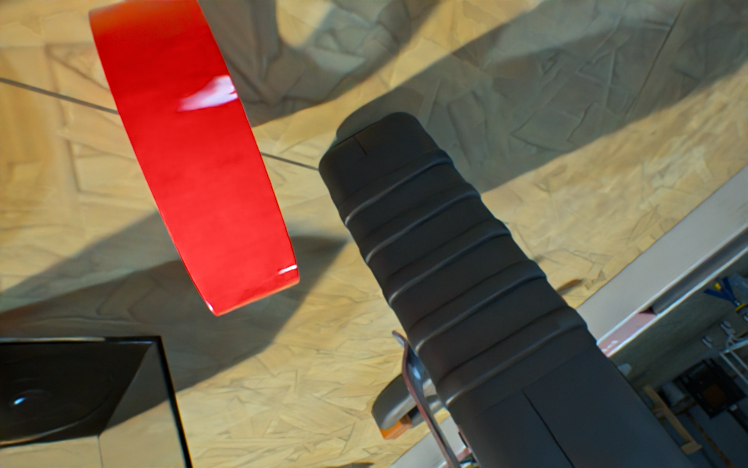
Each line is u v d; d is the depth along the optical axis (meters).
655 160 0.304
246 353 0.264
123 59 0.091
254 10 0.141
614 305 0.413
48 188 0.153
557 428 0.111
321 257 0.233
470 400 0.119
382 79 0.176
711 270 0.414
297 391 0.321
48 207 0.157
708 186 0.366
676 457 0.104
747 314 6.422
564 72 0.213
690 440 6.740
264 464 0.386
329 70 0.165
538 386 0.117
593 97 0.234
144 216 0.175
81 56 0.131
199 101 0.090
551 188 0.276
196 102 0.090
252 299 0.116
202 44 0.093
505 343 0.122
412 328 0.133
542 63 0.204
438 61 0.181
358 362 0.329
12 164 0.143
